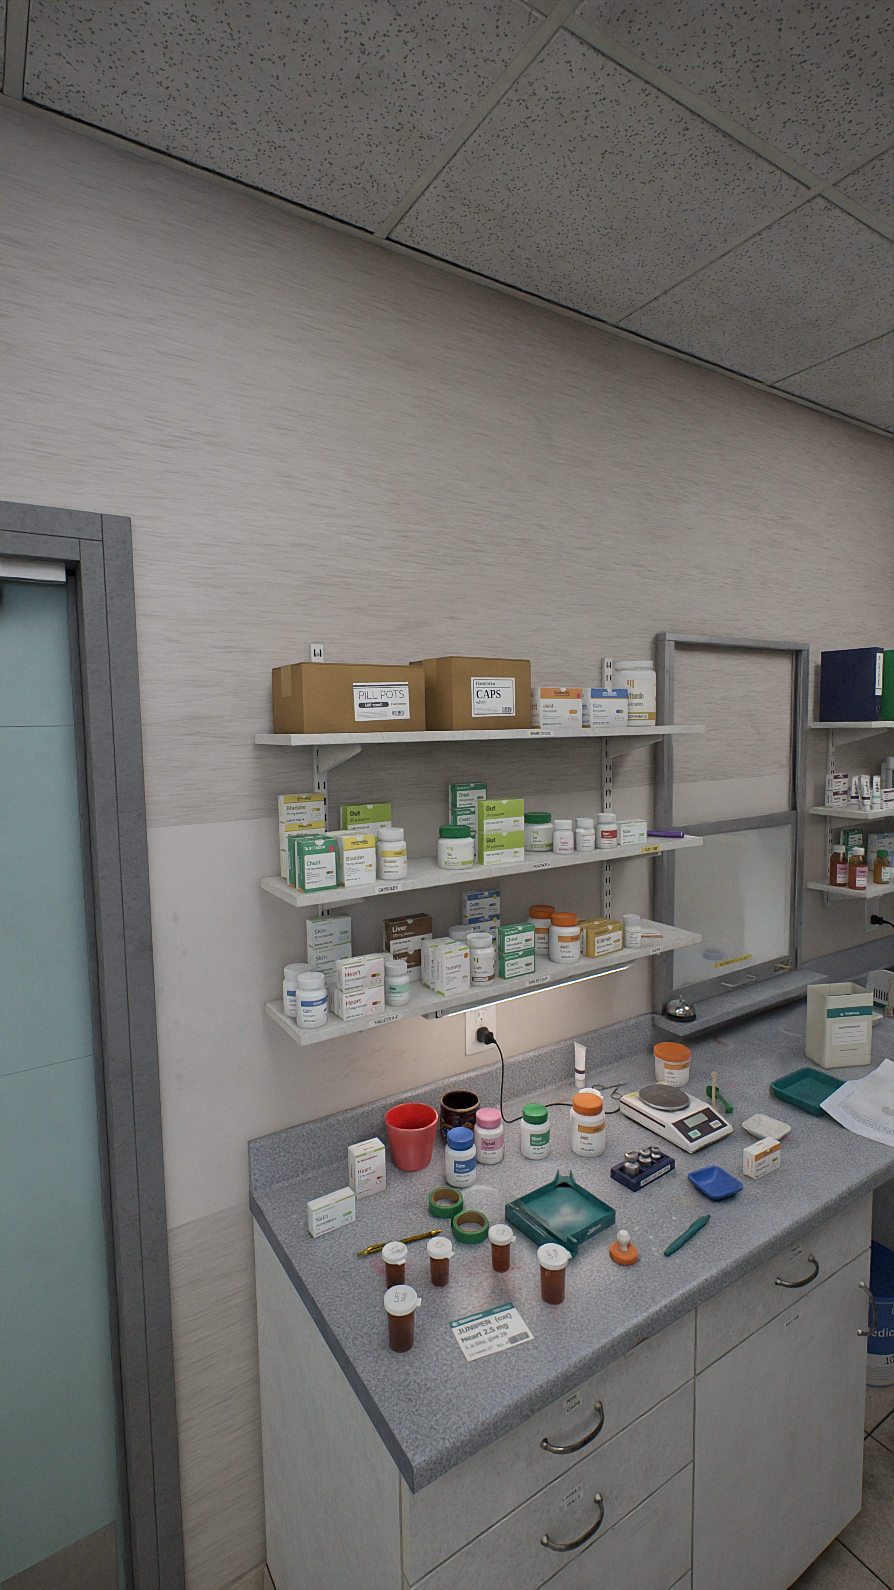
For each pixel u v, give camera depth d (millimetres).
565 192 1295
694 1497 1237
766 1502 1357
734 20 981
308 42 1003
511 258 1476
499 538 1637
